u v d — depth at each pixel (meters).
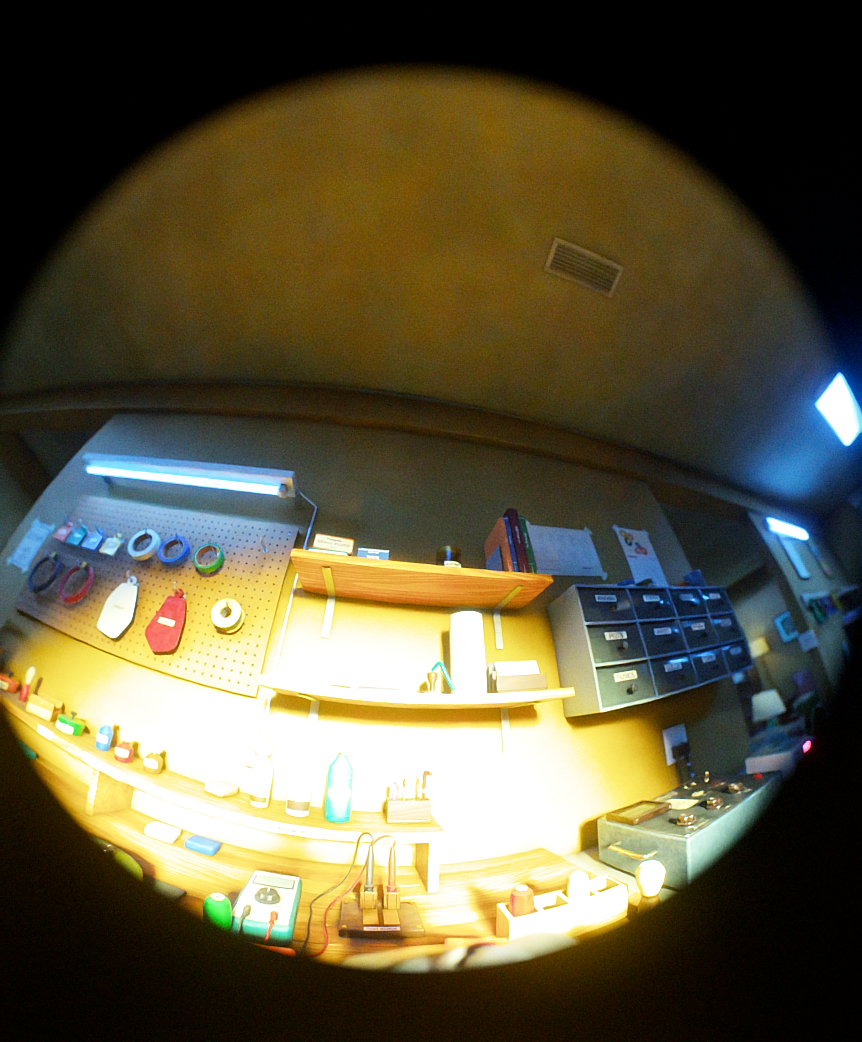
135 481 0.886
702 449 1.517
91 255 0.649
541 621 0.827
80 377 1.138
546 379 1.311
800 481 1.585
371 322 1.136
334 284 0.998
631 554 1.061
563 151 0.535
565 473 1.320
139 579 0.656
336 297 1.042
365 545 0.902
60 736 0.279
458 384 1.371
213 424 1.154
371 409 1.308
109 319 0.928
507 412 1.477
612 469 1.410
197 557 0.708
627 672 0.594
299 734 0.547
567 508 1.165
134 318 0.964
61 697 0.402
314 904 0.227
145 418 1.123
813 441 1.234
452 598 0.766
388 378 1.356
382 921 0.198
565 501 1.191
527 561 0.743
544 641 0.786
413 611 0.793
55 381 1.107
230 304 1.015
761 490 1.745
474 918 0.212
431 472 1.157
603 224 0.722
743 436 1.371
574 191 0.647
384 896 0.241
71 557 0.622
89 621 0.537
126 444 0.996
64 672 0.443
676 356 1.091
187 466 0.789
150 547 0.680
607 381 1.273
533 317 1.080
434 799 0.498
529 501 1.148
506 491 1.161
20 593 0.486
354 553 0.878
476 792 0.515
